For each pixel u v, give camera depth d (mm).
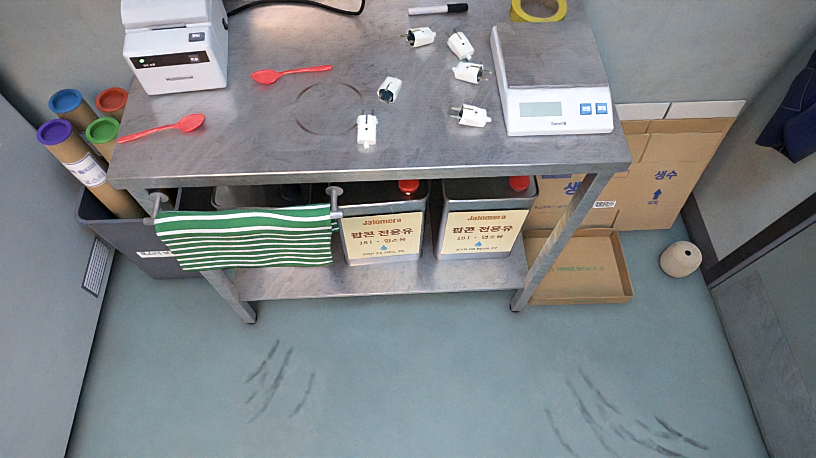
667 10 1141
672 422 1470
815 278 1248
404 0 1056
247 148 868
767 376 1418
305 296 1425
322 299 1631
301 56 974
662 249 1738
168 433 1433
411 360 1543
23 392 1219
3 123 1187
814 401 1264
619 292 1656
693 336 1593
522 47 923
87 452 1407
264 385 1500
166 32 852
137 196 904
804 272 1280
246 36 998
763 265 1419
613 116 916
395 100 925
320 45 989
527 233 1716
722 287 1596
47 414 1301
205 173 842
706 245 1667
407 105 920
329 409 1471
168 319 1591
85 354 1472
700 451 1434
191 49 841
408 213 1226
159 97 919
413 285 1446
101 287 1567
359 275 1458
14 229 1210
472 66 928
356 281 1449
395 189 1200
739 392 1514
